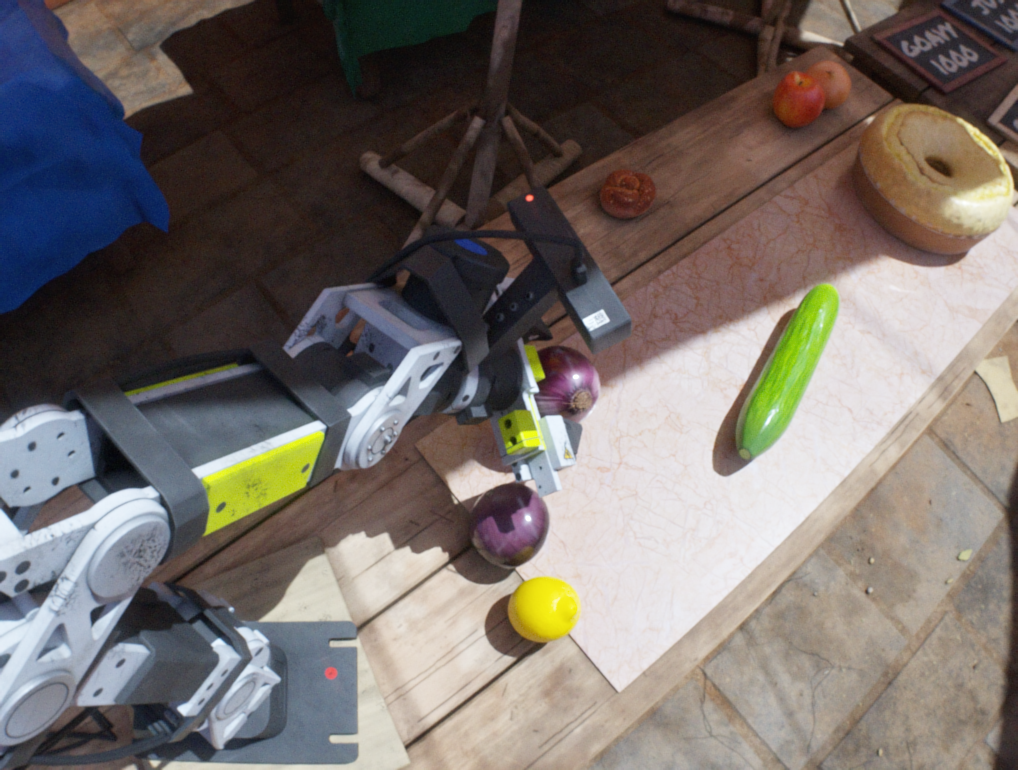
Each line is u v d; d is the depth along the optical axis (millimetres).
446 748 607
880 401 778
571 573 681
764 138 975
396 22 1753
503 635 655
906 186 827
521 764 602
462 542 695
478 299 472
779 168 948
